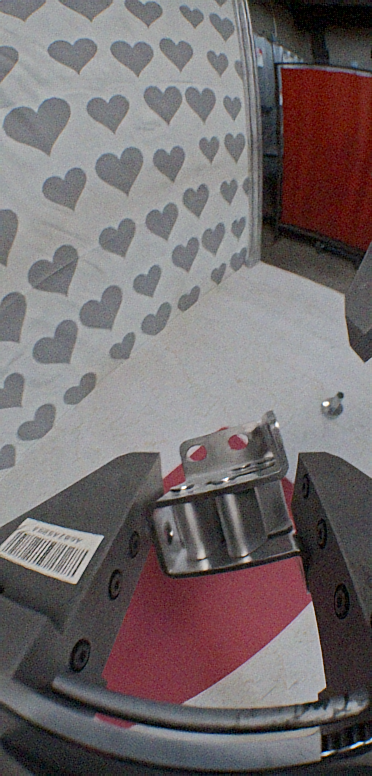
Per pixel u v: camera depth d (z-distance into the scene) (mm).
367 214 1531
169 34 177
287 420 460
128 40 160
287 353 551
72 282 391
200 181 466
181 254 551
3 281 298
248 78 330
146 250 473
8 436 421
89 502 66
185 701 193
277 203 2045
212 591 307
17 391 401
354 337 82
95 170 305
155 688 210
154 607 298
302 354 545
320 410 461
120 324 523
